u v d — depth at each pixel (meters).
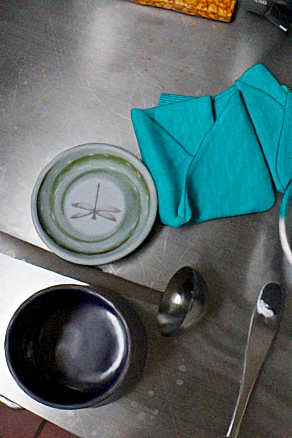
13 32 0.503
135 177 0.390
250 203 0.366
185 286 0.340
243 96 0.420
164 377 0.308
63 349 0.321
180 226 0.354
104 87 0.456
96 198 0.388
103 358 0.314
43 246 0.377
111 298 0.292
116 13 0.503
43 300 0.304
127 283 0.346
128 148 0.419
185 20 0.489
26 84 0.467
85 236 0.370
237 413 0.276
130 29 0.490
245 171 0.380
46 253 0.358
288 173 0.369
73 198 0.390
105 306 0.335
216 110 0.424
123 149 0.396
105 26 0.495
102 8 0.509
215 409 0.289
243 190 0.373
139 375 0.293
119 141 0.424
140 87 0.452
